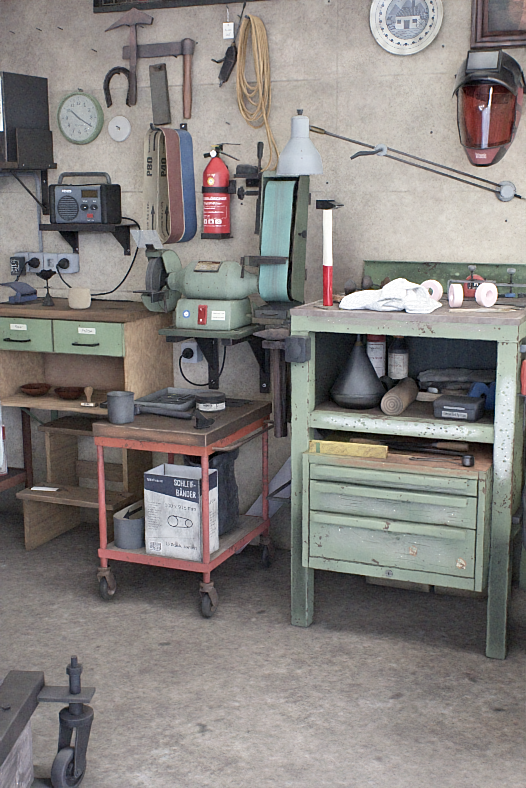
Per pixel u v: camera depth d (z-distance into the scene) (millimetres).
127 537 3535
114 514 3588
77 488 4109
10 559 3994
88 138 4059
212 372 4061
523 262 3553
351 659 3145
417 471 3063
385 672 3060
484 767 2563
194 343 4030
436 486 3024
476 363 3635
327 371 3405
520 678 3019
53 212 4037
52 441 4171
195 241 4003
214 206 3833
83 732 2460
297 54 3723
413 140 3622
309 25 3689
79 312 3822
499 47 3434
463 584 3071
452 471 3023
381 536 3145
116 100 4025
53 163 4142
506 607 3102
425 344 3692
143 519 3548
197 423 3378
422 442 3310
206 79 3870
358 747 2656
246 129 3846
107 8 3958
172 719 2799
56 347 3891
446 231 3634
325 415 3219
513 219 3541
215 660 3143
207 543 3389
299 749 2648
